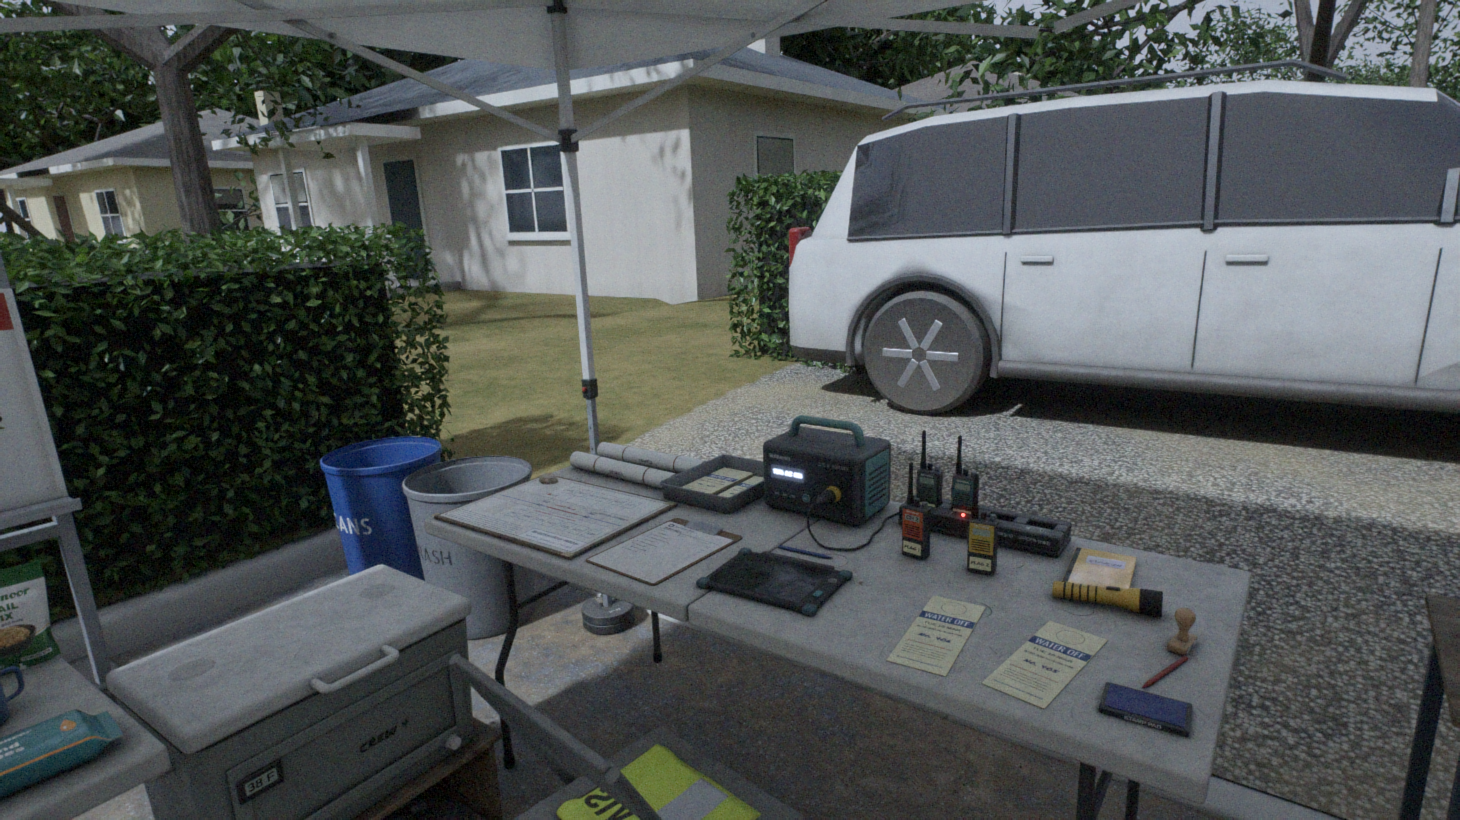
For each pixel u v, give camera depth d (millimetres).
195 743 1451
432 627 1823
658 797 1484
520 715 1220
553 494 2262
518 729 1445
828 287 4831
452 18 2261
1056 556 1758
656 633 2736
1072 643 1424
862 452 1945
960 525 1877
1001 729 1255
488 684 1255
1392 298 3372
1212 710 1235
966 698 1284
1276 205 3554
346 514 3190
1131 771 1148
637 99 2383
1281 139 3545
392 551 3234
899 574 1715
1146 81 3914
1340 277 3452
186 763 1473
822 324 4914
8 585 1466
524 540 1947
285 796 1608
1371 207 3379
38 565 1491
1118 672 1338
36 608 1491
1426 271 3299
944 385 4546
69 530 2529
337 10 1961
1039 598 1592
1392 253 3346
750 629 1525
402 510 3209
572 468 2520
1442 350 3323
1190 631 1456
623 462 2390
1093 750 1174
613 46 2471
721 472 2379
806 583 1656
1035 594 1608
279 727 1574
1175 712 1212
